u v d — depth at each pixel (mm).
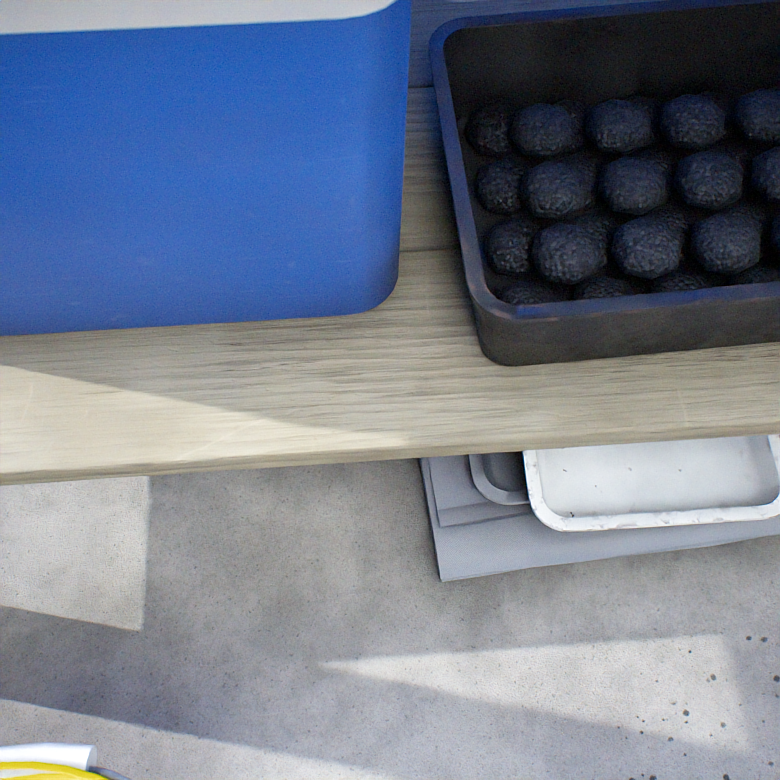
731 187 654
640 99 721
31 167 515
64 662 823
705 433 640
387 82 491
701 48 712
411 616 839
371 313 670
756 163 669
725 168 657
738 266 631
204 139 505
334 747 791
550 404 637
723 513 754
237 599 848
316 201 556
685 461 804
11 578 856
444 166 729
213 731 798
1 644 830
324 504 887
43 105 477
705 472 800
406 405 637
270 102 486
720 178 654
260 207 557
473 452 640
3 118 483
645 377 647
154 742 794
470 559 815
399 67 492
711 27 698
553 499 789
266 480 898
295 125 501
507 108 718
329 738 795
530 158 729
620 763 785
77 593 850
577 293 650
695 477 798
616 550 822
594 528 748
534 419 632
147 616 841
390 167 551
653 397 640
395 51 478
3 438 627
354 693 811
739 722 800
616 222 702
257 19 439
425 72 772
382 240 606
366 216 575
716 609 843
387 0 443
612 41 698
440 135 742
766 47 718
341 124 503
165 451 622
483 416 633
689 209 707
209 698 810
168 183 533
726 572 858
